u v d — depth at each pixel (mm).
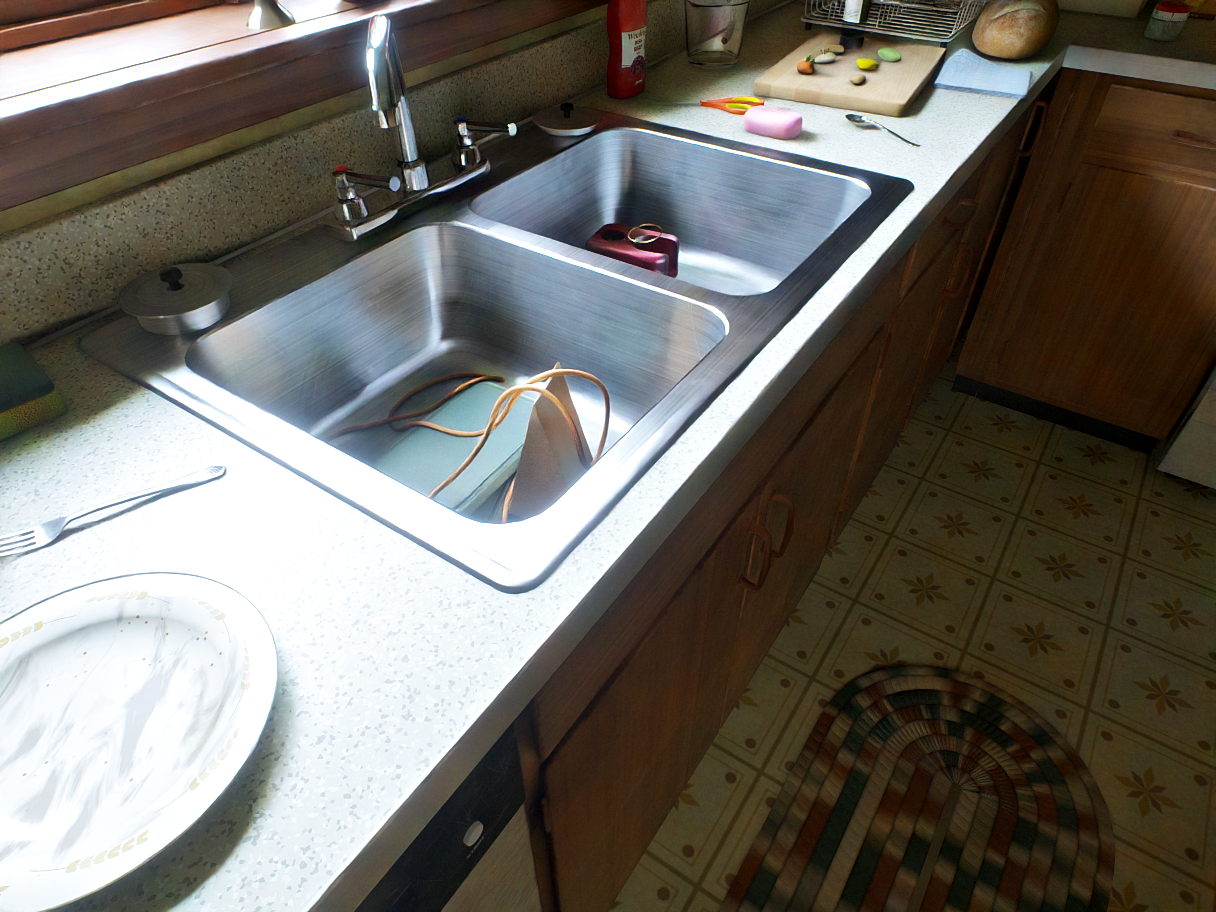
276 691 471
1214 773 1377
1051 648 1571
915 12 1740
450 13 980
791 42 1556
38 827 404
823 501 1302
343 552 554
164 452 634
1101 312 1805
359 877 408
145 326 757
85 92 686
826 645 1578
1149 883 1242
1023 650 1568
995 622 1619
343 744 445
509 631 503
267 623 485
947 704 1469
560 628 507
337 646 495
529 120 1217
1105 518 1841
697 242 1228
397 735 450
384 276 922
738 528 895
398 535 566
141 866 396
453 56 1057
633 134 1192
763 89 1295
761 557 1059
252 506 588
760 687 1506
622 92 1283
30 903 366
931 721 1443
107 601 499
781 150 1124
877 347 1188
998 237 2001
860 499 1680
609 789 854
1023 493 1904
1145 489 1914
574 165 1153
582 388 964
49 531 565
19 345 694
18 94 683
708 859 1271
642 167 1214
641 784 972
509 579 530
